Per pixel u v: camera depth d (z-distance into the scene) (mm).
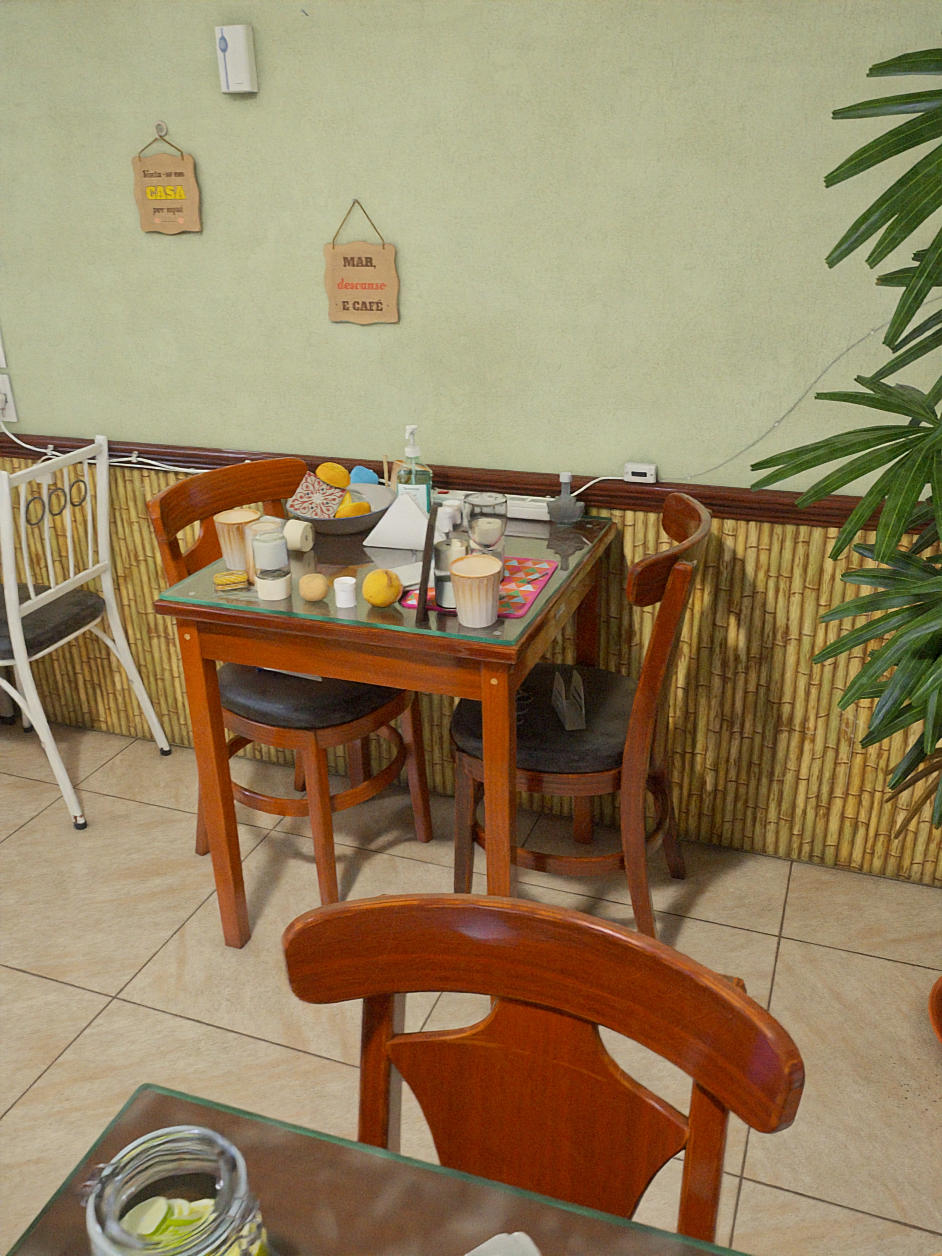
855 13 1757
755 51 1829
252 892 2347
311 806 2170
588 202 2021
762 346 2010
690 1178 871
